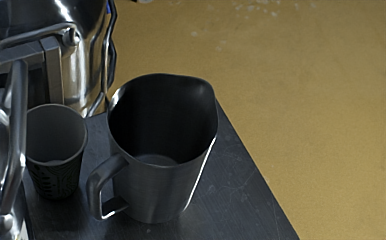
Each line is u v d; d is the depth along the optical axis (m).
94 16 1.155
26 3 1.060
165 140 0.820
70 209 0.795
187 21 2.178
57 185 0.758
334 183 1.915
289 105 2.046
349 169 1.947
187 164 0.670
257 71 2.102
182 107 0.759
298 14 2.257
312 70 2.132
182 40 2.132
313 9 2.278
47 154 0.808
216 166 0.852
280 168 1.920
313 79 2.112
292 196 1.875
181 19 2.180
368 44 2.222
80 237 0.778
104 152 0.843
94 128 0.860
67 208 0.795
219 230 0.804
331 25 2.248
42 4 1.073
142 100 0.751
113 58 1.358
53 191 0.773
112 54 1.363
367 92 2.111
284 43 2.179
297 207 1.858
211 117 0.719
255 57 2.132
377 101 2.096
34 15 1.069
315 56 2.165
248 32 2.185
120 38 2.106
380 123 2.051
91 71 1.239
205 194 0.828
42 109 0.742
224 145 0.870
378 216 1.875
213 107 0.712
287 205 1.858
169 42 2.121
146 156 0.842
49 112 0.750
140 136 0.809
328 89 2.098
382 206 1.894
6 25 1.057
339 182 1.919
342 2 2.313
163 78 0.726
